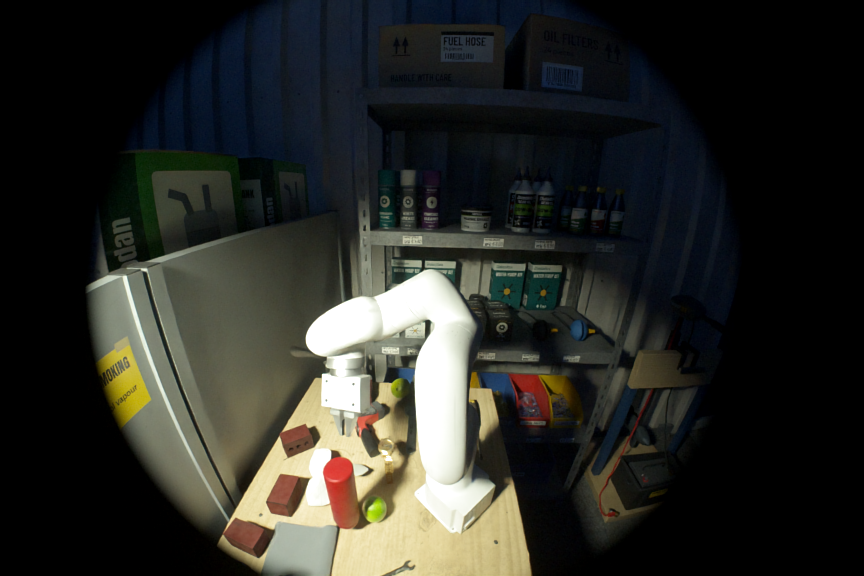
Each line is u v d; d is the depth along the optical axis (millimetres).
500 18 1123
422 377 391
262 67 1253
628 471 1306
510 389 1360
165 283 446
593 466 1510
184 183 604
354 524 526
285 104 1297
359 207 934
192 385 508
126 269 392
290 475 620
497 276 1388
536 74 816
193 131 1372
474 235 940
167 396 446
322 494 605
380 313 494
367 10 1142
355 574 465
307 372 1076
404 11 1115
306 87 1279
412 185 968
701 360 1207
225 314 621
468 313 467
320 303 1183
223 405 610
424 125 1257
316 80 1238
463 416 393
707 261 1405
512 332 1212
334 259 1328
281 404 880
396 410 909
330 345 501
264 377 784
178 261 483
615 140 1230
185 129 1346
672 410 1756
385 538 541
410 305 469
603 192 929
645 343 1599
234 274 648
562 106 791
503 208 1410
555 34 770
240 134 1338
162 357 440
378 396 969
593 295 1524
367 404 561
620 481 1362
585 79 813
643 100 1172
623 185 1324
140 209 503
